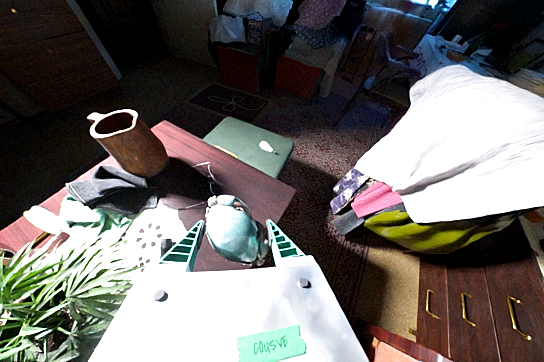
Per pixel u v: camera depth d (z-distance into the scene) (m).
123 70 1.907
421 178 0.423
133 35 2.618
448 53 0.924
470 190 0.369
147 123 1.415
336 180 1.259
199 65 2.136
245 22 1.496
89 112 1.433
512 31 1.211
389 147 0.599
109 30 2.706
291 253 0.143
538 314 0.413
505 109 0.311
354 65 2.476
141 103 1.569
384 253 0.987
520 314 0.444
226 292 0.084
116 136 0.306
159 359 0.056
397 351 0.509
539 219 0.534
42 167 1.069
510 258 0.529
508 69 0.942
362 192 0.711
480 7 1.214
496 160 0.327
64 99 1.241
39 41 0.994
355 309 0.808
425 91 0.619
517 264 0.505
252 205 0.442
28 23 0.923
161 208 0.409
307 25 1.572
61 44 1.084
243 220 0.158
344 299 0.827
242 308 0.077
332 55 1.384
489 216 0.658
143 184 0.393
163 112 1.518
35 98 1.100
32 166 1.064
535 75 0.710
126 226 0.371
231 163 0.511
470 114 0.369
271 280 0.094
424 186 0.456
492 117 0.328
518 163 0.306
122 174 0.378
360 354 0.063
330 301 0.084
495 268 0.554
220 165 0.503
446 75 0.517
